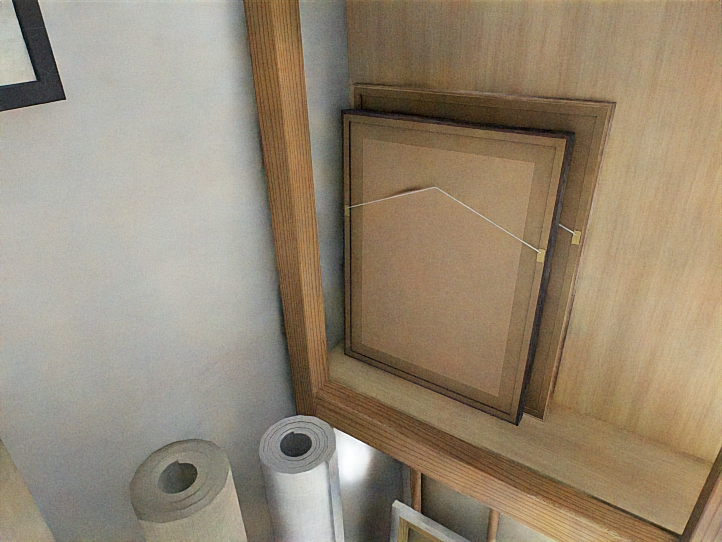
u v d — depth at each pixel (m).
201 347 0.665
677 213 0.551
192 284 0.626
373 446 0.762
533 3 0.545
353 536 1.253
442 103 0.632
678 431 0.657
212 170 0.607
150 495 0.451
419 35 0.631
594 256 0.623
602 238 0.608
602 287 0.634
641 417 0.679
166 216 0.570
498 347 0.686
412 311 0.749
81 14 0.445
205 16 0.546
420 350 0.768
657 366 0.636
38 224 0.460
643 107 0.528
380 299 0.776
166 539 0.438
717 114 0.495
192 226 0.603
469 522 1.098
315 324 0.743
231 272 0.676
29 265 0.462
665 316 0.605
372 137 0.679
